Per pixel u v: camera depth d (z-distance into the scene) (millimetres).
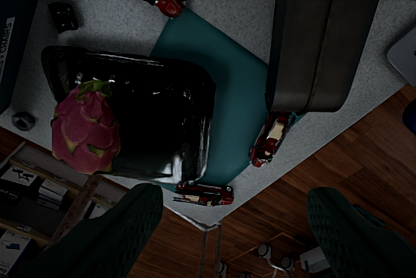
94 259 56
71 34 323
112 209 81
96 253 58
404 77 312
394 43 287
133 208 82
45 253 57
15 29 281
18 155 1441
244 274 2352
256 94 356
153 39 319
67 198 1569
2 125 436
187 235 2031
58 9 287
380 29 288
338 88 249
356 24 210
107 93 257
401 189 1496
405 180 1445
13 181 1348
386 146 1298
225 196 473
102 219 73
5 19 251
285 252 2086
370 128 1236
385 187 1496
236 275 2454
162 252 2264
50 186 1447
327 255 77
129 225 75
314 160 1402
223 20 298
